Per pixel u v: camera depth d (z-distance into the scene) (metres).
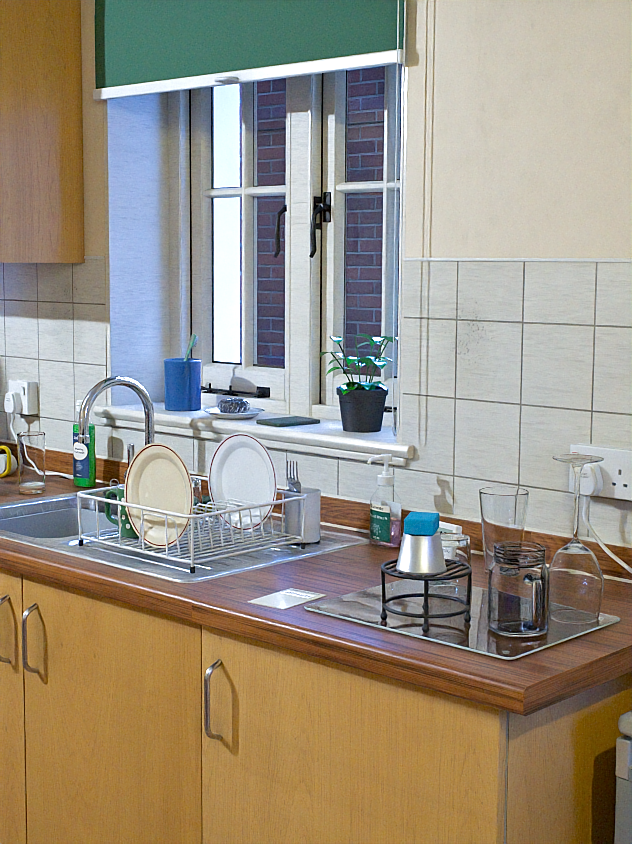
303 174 3.049
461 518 2.574
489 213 2.478
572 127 2.343
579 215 2.348
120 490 2.564
